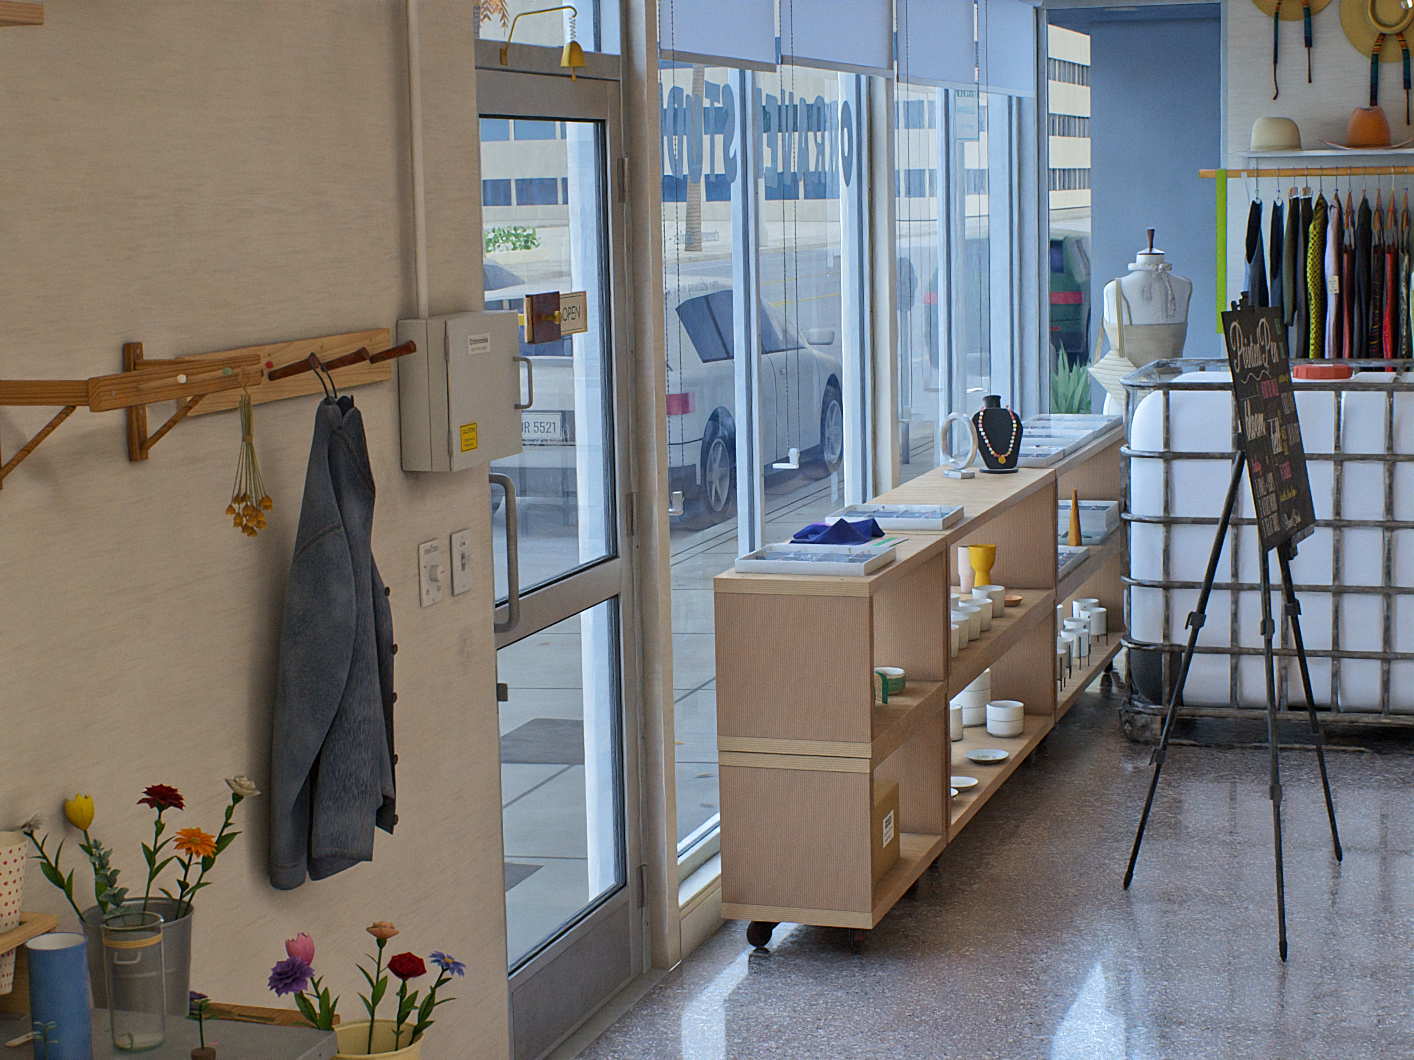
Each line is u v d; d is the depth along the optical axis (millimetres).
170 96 3747
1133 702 8341
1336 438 7952
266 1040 3153
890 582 6022
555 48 5311
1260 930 6199
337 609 3958
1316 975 5839
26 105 3391
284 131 4088
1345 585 8003
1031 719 8025
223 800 3944
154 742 3743
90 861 3495
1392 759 7962
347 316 4318
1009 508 8032
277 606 4100
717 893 6315
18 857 3170
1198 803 7468
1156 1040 5429
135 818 3696
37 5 2973
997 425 7951
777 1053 5407
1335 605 8022
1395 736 8284
